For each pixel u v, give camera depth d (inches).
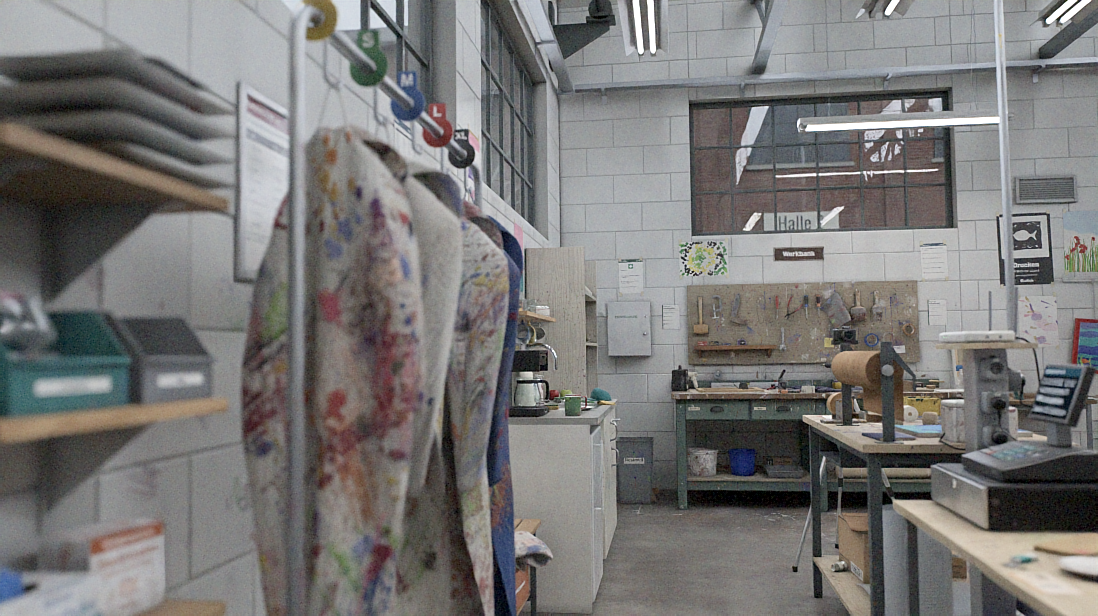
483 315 86.91
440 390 66.14
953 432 112.01
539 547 116.62
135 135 44.95
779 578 172.21
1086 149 267.88
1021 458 82.96
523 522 145.80
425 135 88.90
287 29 83.15
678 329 283.30
